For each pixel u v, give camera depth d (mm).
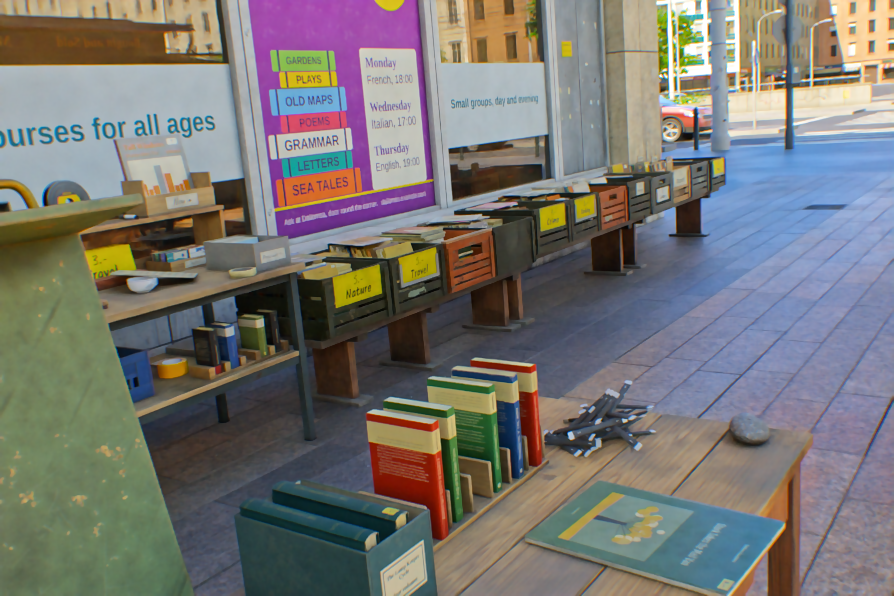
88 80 4020
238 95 4709
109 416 950
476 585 1008
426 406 1137
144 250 5440
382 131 5787
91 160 4056
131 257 3447
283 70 5023
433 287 4272
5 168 3725
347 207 5543
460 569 1046
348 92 5490
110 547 924
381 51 5733
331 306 3664
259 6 4846
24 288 903
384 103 5788
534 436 1294
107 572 916
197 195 3618
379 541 894
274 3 4937
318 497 983
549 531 1103
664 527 1087
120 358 2980
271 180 4994
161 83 4348
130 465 959
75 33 7782
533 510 1183
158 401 3023
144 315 2936
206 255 3521
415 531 936
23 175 3792
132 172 3509
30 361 894
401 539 916
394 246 4288
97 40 7964
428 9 6049
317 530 914
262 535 961
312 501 986
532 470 1294
